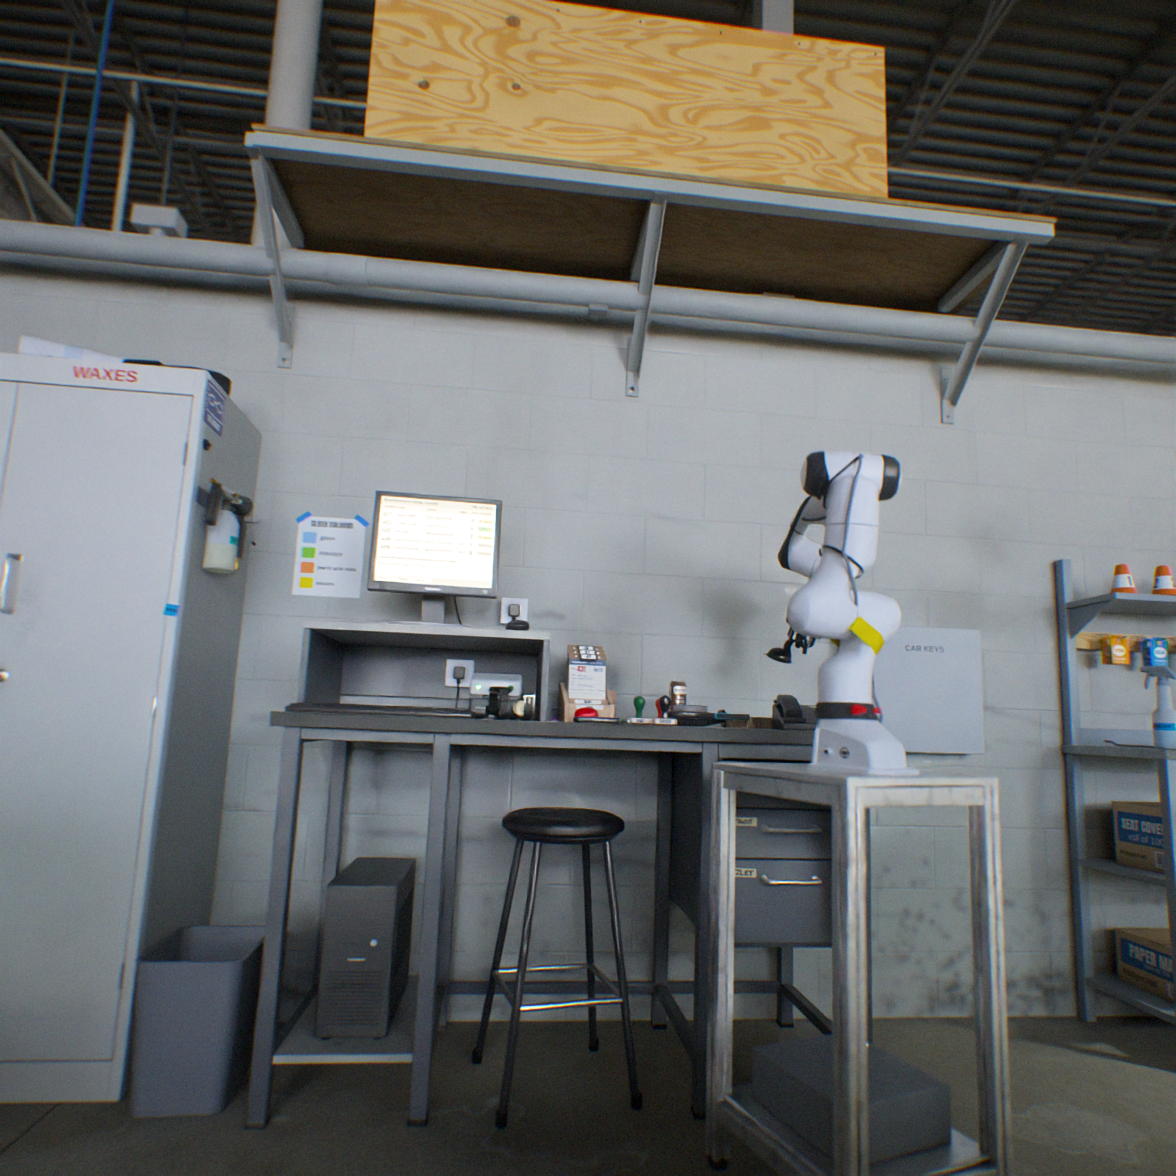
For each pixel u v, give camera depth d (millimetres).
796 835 1852
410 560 2122
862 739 1487
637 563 2538
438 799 1788
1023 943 2496
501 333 2602
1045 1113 1833
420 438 2517
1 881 1778
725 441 2636
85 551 1907
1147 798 2620
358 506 2460
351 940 1791
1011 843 2542
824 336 2739
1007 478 2738
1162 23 5354
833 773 1417
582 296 2444
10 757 1819
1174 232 7525
